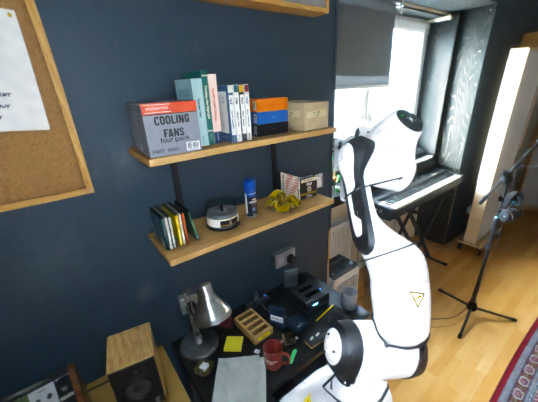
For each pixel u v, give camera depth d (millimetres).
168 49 1006
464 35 2681
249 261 1534
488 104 3016
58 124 868
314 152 1606
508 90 2572
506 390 1805
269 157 1421
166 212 1061
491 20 2509
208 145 980
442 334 2209
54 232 949
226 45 1129
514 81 2526
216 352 1250
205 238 1083
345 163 619
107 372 929
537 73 2751
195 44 1057
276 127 1142
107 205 1026
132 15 914
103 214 1026
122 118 978
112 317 1153
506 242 3399
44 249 945
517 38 2973
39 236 927
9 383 997
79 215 980
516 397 1767
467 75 2744
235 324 1388
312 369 1305
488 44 2599
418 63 2896
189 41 1041
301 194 1394
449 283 2755
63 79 855
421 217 3502
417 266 532
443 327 2271
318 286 1535
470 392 1801
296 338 1287
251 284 1592
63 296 1021
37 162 863
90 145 943
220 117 1026
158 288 1245
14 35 763
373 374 540
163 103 812
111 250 1079
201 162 1206
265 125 1107
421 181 2764
